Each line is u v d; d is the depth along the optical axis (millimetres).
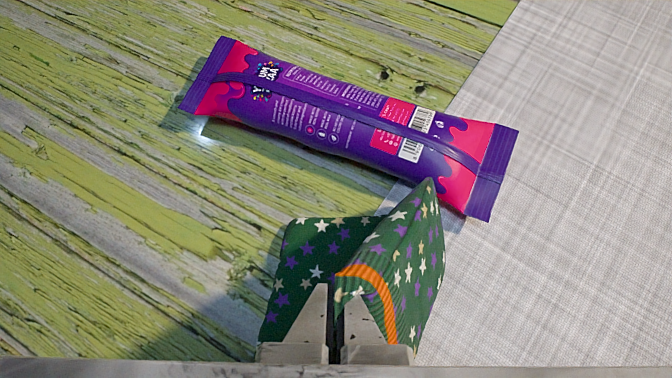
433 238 196
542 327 234
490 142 257
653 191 252
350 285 135
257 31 321
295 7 325
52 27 344
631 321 230
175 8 337
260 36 319
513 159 267
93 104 314
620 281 238
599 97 276
